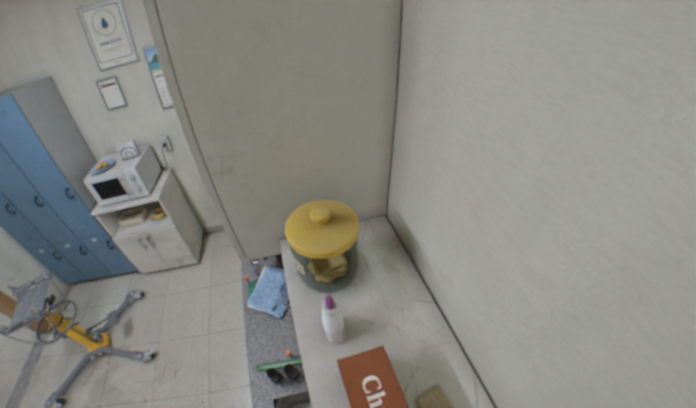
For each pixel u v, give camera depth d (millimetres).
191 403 1313
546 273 195
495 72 210
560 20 137
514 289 237
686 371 87
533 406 213
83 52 1250
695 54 74
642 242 115
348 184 495
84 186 1515
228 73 311
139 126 1705
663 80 91
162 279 2066
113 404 1205
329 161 450
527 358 223
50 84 1221
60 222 1477
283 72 335
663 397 97
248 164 403
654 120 100
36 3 963
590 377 151
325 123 404
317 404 291
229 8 263
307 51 328
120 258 1878
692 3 68
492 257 266
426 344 355
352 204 530
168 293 1960
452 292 363
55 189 1333
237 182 415
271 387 803
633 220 120
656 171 104
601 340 144
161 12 237
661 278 104
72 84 1325
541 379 203
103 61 1337
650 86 98
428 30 287
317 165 447
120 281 1998
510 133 212
